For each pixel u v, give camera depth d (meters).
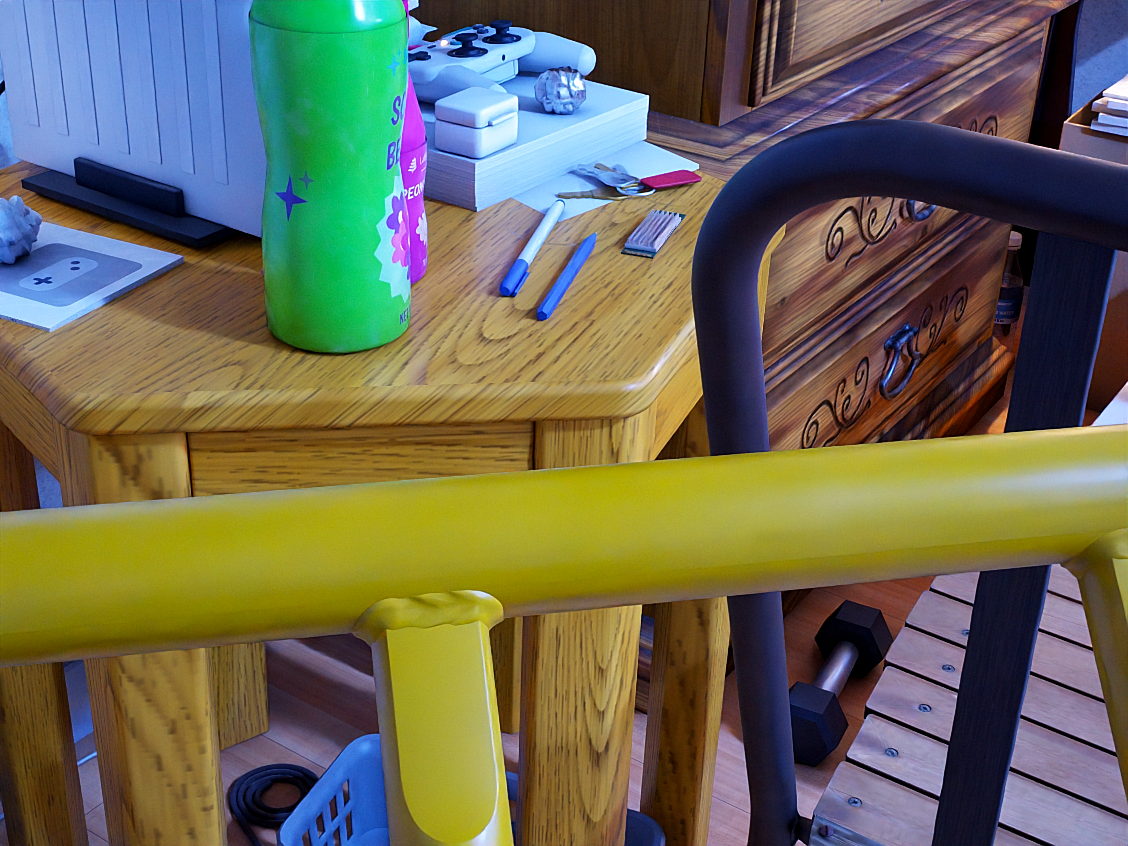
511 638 1.510
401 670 0.229
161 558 0.223
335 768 1.364
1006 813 0.835
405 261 0.882
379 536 0.229
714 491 0.241
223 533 0.226
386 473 0.886
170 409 0.832
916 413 2.004
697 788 1.315
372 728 1.567
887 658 0.951
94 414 0.828
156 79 0.996
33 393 0.862
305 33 0.790
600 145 1.187
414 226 0.949
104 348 0.878
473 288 0.970
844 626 1.645
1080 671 0.947
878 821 0.826
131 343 0.885
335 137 0.819
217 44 0.952
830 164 0.510
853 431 1.772
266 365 0.867
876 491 0.245
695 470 0.244
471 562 0.231
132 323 0.908
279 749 1.534
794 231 1.463
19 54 1.063
